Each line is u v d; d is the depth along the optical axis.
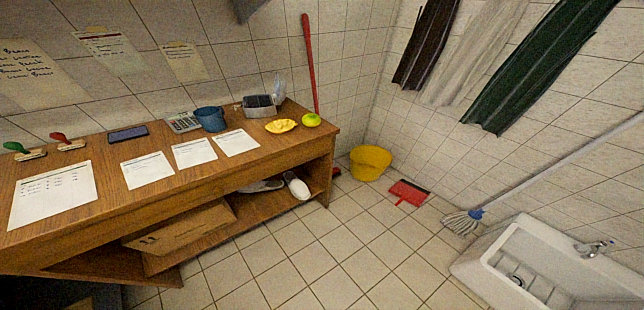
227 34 0.712
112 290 0.888
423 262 1.164
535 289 1.045
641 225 0.793
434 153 1.356
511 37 0.787
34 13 0.475
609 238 0.890
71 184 0.527
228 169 0.586
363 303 1.009
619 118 0.694
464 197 1.362
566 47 0.667
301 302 1.008
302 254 1.187
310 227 1.320
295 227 1.318
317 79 1.077
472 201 1.331
